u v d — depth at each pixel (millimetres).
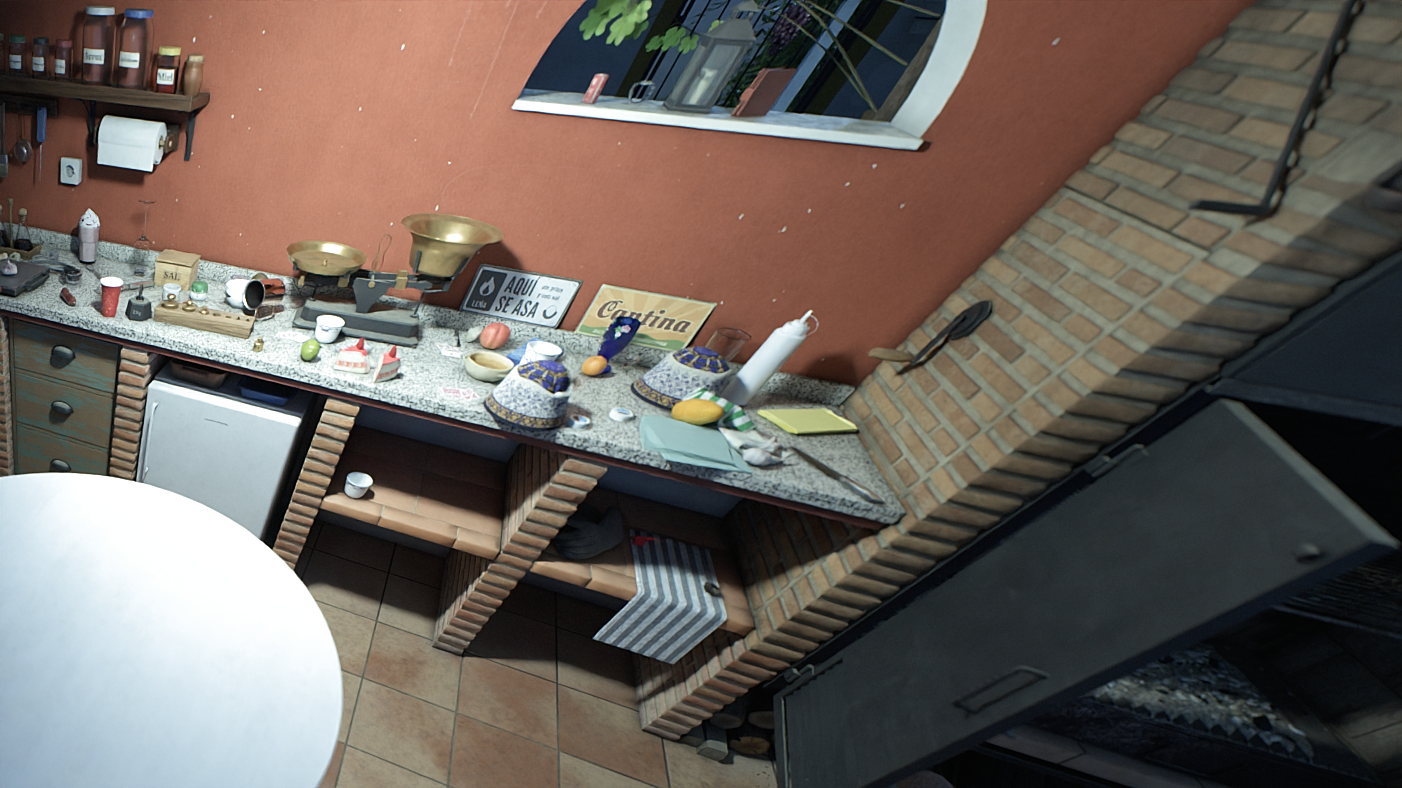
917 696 1413
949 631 1425
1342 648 1601
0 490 1754
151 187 2358
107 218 2504
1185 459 1156
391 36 1814
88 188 2464
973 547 1476
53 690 1294
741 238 1753
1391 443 1420
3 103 2362
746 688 1919
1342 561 901
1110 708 1584
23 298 2285
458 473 2341
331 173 2082
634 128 1713
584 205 1855
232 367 2060
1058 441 1306
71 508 1706
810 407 1859
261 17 1915
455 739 2134
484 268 2056
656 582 1953
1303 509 963
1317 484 970
